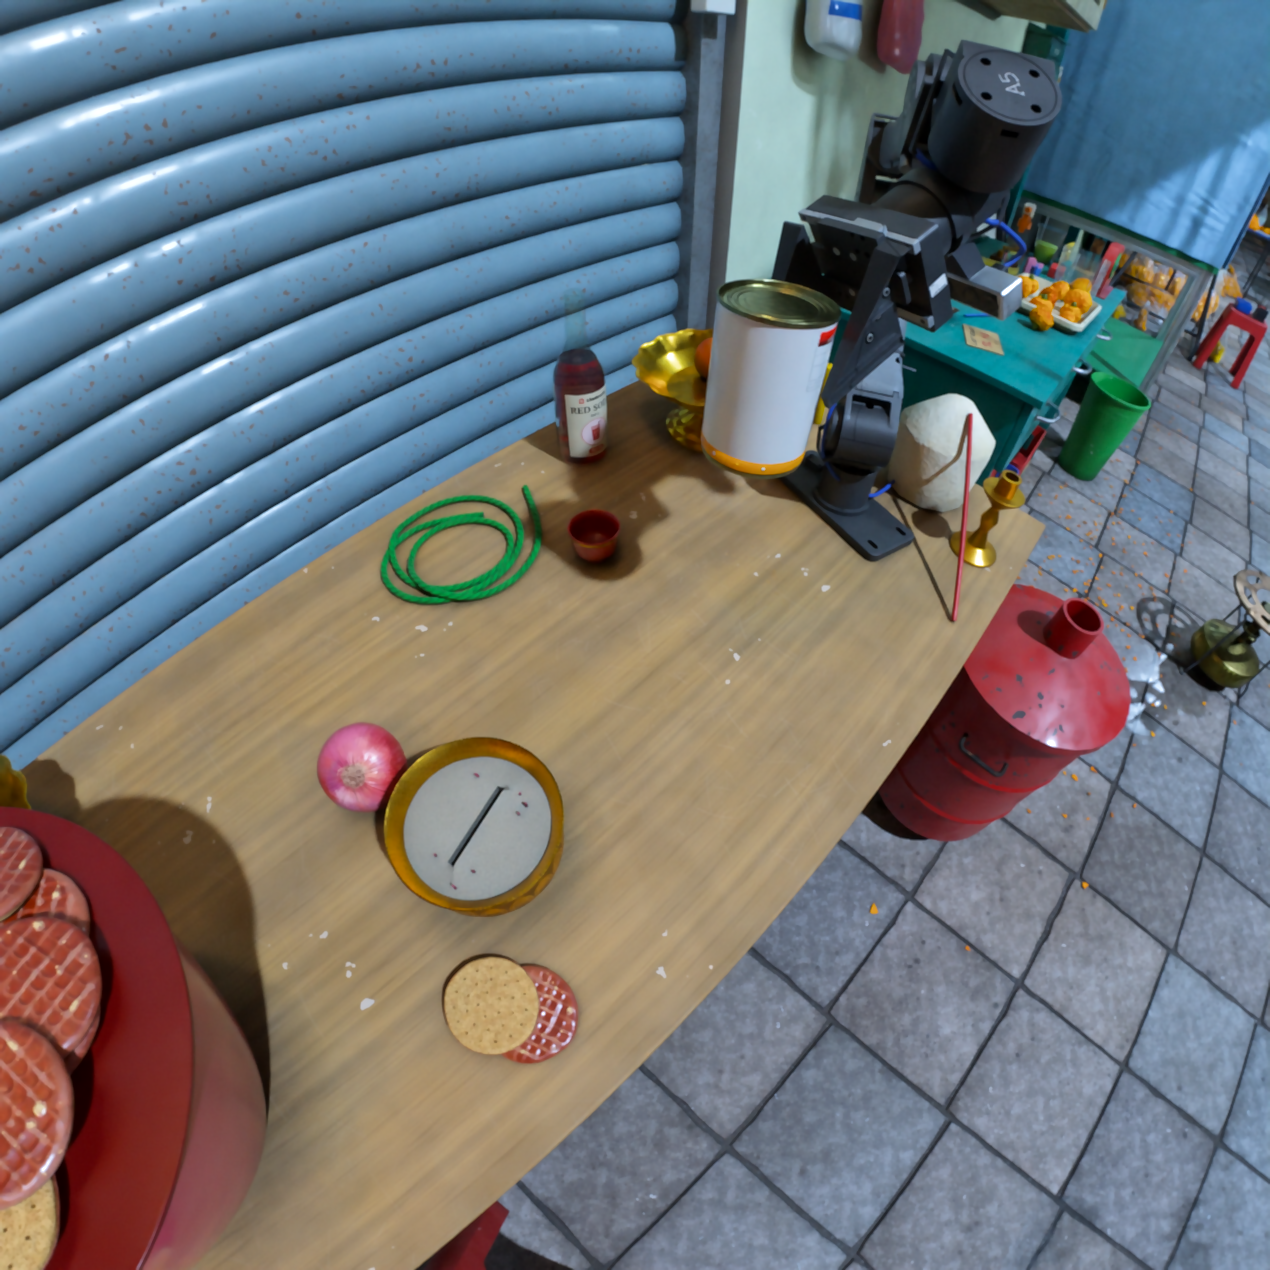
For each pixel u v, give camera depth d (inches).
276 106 17.29
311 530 31.67
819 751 18.92
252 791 17.89
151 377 20.43
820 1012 37.59
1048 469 77.89
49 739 24.53
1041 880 42.23
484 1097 12.73
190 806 17.42
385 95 20.16
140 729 19.20
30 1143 4.49
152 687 20.41
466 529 25.57
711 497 26.73
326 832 17.14
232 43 14.59
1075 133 61.22
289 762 18.61
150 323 19.36
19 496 18.40
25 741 23.63
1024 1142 30.12
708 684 20.58
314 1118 12.03
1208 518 72.73
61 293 15.91
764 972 39.47
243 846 16.69
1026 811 46.07
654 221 35.58
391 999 14.18
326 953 14.85
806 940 40.75
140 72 13.24
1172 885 40.44
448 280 28.47
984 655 31.43
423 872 13.79
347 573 24.06
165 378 21.08
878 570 23.95
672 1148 32.07
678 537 25.09
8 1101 4.68
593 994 14.47
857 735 19.24
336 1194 10.89
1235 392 105.81
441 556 24.56
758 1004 38.06
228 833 16.92
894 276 11.65
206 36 13.78
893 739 19.11
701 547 24.72
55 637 22.56
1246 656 49.32
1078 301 42.19
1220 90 43.87
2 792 14.28
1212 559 66.76
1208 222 55.18
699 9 24.43
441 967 14.81
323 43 16.91
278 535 30.02
